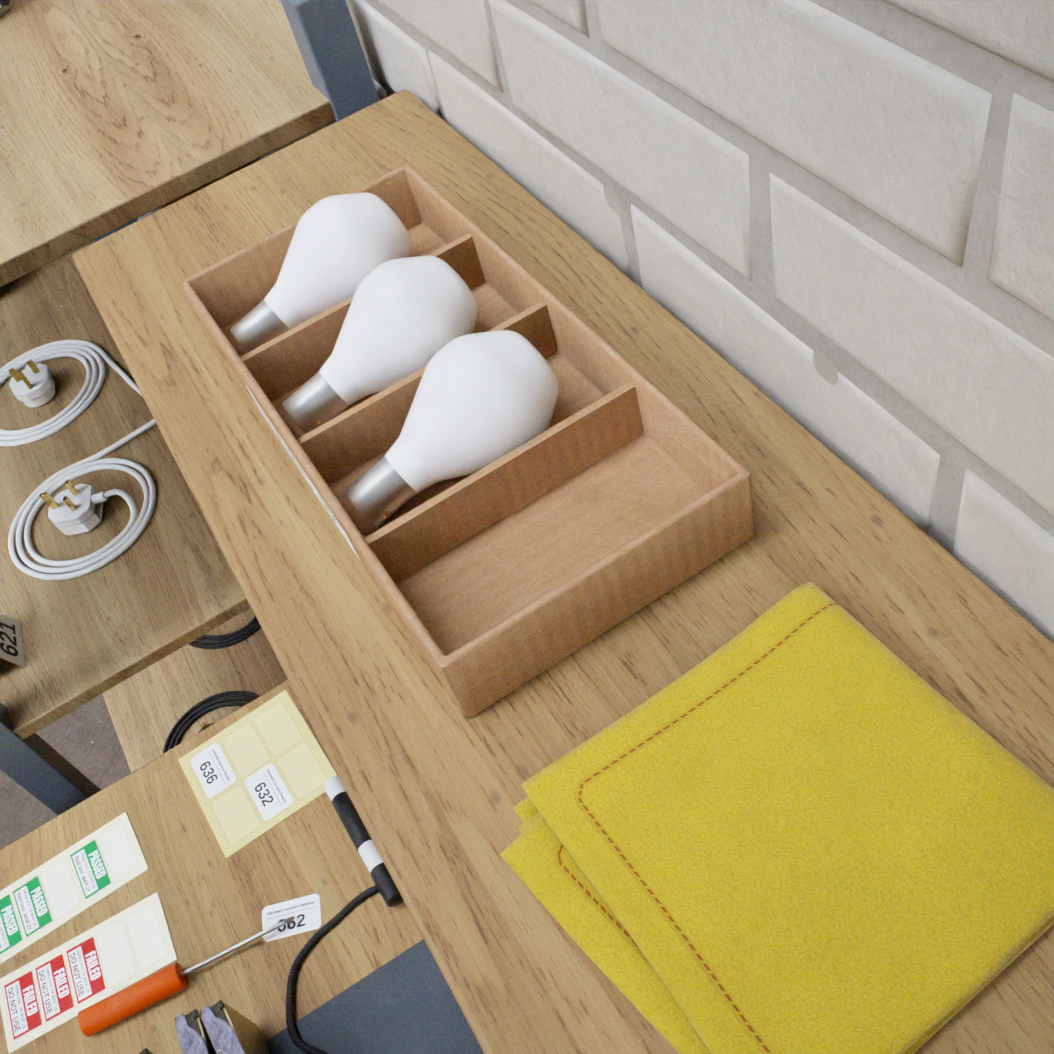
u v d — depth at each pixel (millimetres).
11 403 1296
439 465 474
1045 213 301
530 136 607
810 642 403
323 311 568
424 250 613
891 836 355
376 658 453
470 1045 812
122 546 1103
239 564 501
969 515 413
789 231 425
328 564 490
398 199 613
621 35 455
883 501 451
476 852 392
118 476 1178
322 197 675
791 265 437
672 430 461
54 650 1044
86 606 1070
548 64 535
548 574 457
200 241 672
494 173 653
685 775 383
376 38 756
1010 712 384
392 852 399
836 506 454
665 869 364
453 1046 814
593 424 473
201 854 958
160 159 770
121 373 1279
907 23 312
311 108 771
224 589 1048
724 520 433
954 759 365
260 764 1001
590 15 477
